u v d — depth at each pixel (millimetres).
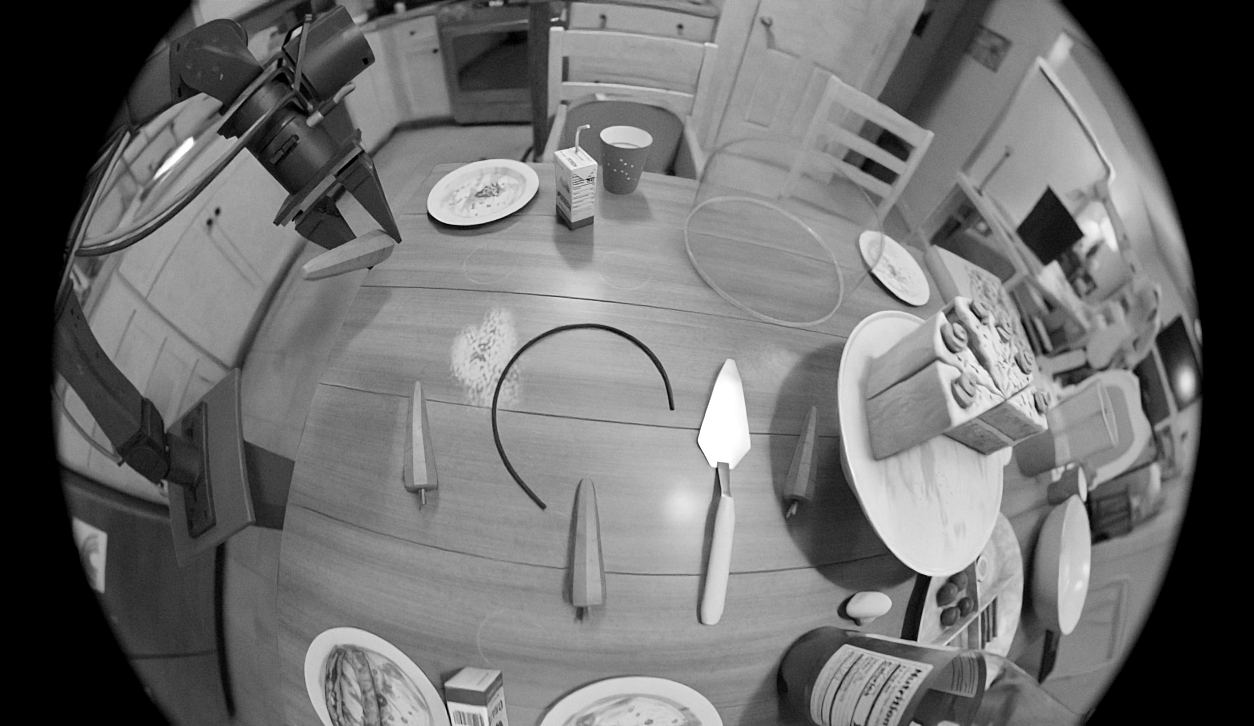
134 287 333
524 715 224
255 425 936
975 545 231
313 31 102
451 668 235
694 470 349
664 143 803
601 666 257
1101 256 1721
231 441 263
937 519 242
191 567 461
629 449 351
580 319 409
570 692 242
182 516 197
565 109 705
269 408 978
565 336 398
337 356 353
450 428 338
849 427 273
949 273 514
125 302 301
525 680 242
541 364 380
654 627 279
